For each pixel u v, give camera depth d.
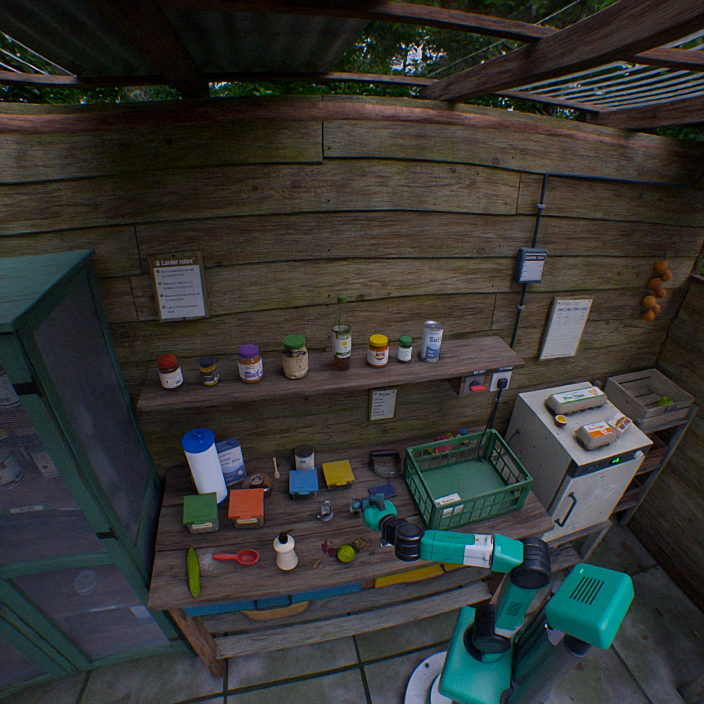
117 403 1.281
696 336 1.835
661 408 1.719
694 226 1.663
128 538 1.166
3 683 1.370
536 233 1.452
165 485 1.527
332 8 0.621
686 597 1.903
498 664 1.063
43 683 1.528
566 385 1.868
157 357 1.375
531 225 1.468
